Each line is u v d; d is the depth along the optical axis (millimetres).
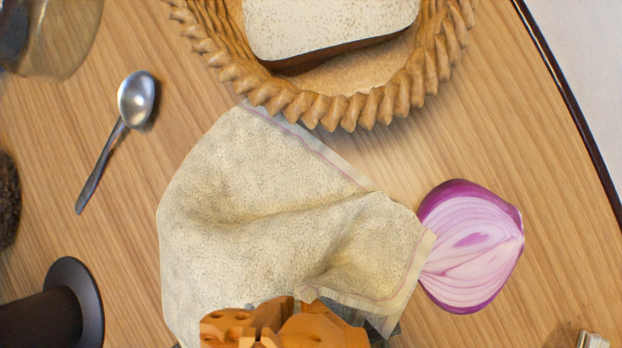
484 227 233
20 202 292
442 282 241
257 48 226
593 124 1052
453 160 274
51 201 291
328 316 181
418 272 234
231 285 216
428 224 232
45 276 303
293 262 223
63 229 295
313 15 220
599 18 994
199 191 253
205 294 217
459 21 187
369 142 275
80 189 288
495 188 276
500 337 294
